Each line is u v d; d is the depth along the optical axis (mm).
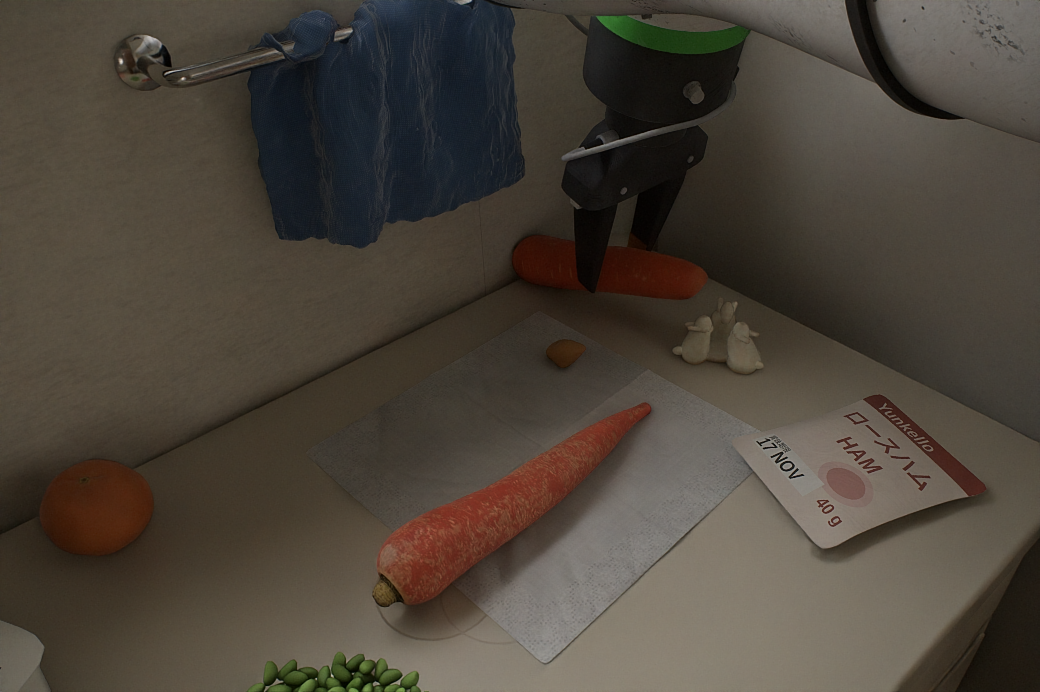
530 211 755
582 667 457
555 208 775
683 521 535
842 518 518
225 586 509
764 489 555
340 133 514
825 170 677
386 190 569
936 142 597
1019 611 712
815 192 693
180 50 495
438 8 535
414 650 469
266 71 500
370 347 702
